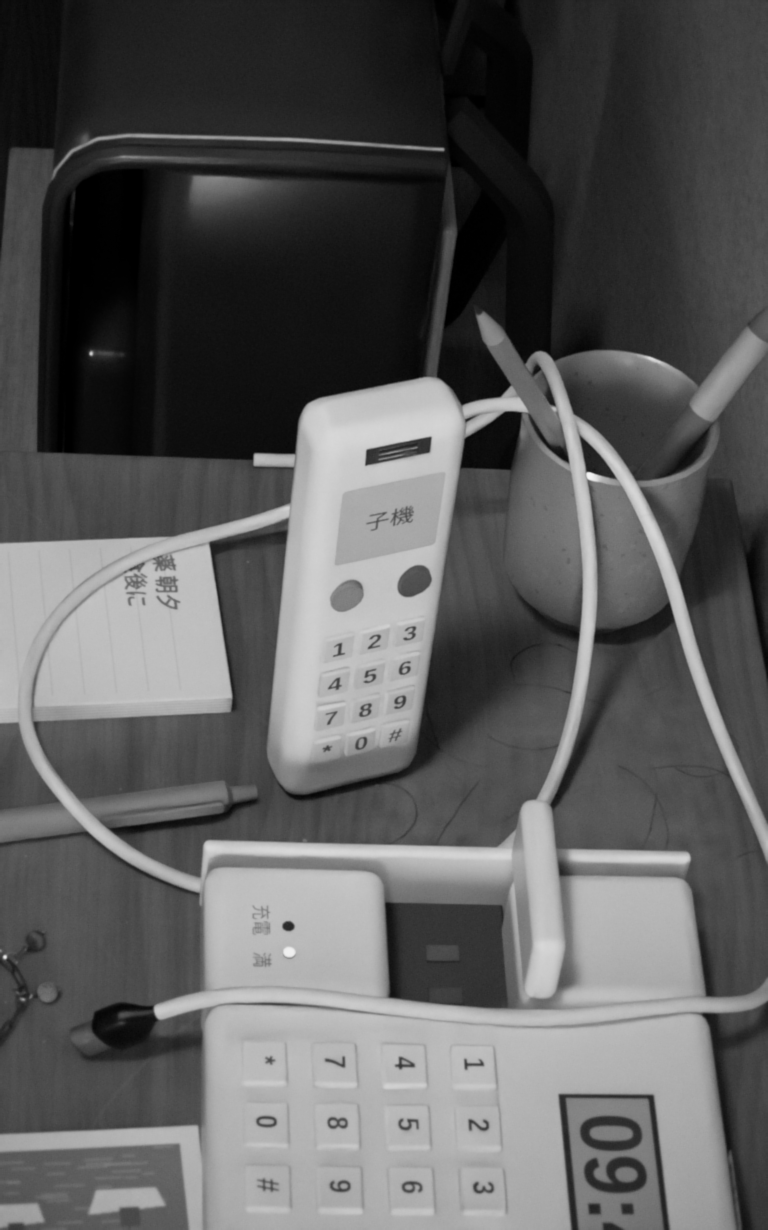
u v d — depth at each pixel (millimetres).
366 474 845
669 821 958
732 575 1040
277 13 1250
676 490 956
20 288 1579
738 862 949
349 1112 824
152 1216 834
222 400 1273
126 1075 867
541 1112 833
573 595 986
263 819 941
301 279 1226
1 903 907
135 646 977
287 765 934
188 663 974
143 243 1228
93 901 911
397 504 859
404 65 1235
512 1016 850
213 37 1234
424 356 1289
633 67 1376
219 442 1290
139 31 1233
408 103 1216
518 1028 853
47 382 1257
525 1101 835
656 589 991
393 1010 848
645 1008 855
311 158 1180
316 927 871
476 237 1465
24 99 1971
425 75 1231
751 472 1100
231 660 988
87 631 979
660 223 1297
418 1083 833
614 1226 807
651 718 989
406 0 1268
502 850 899
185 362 1256
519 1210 809
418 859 896
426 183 1197
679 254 1252
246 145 1184
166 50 1225
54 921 904
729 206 1153
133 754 954
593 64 1492
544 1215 809
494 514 1049
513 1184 815
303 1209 802
